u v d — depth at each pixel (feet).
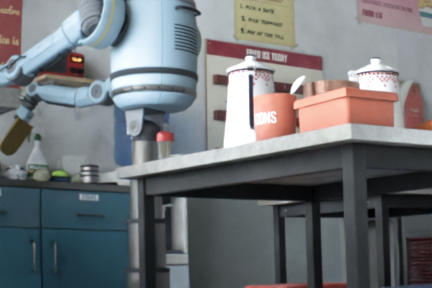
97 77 14.550
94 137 14.346
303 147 5.430
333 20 18.182
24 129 12.722
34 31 13.912
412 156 5.548
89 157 14.229
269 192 7.690
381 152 5.382
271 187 7.712
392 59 19.111
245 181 5.963
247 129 6.315
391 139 5.265
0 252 11.561
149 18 10.742
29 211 11.949
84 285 12.306
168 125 14.280
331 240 17.247
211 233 15.514
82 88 12.481
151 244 6.847
